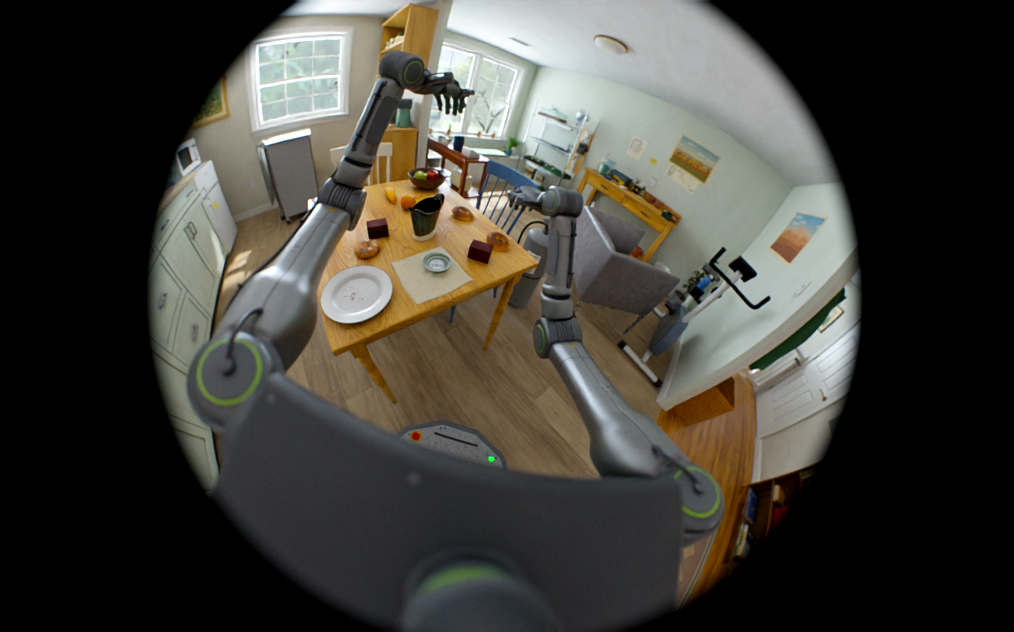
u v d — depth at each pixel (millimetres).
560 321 507
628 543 80
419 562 60
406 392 1052
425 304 574
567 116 2608
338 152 927
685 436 1210
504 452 977
